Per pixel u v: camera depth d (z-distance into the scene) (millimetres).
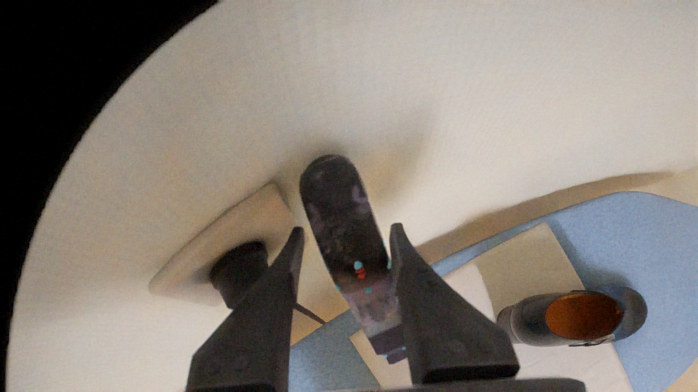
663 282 475
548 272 420
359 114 97
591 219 427
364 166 146
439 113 124
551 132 200
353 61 61
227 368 70
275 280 92
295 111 73
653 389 493
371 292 123
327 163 95
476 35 67
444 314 99
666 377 499
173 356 197
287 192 126
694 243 489
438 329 94
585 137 232
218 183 82
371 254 112
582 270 433
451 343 92
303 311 281
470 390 83
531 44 79
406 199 230
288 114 72
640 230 452
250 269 134
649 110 183
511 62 93
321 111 82
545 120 174
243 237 124
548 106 151
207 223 100
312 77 60
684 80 117
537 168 291
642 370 482
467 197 301
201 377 66
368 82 78
